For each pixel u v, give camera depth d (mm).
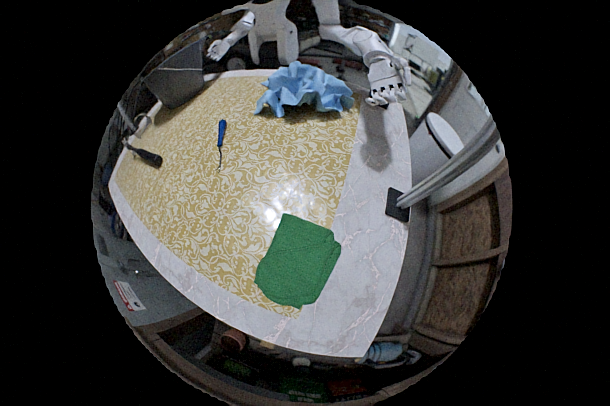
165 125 362
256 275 233
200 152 313
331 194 288
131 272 353
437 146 500
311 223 261
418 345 416
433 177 170
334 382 423
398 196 280
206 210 270
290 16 2128
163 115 389
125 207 259
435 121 481
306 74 326
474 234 497
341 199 286
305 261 238
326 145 323
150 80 158
